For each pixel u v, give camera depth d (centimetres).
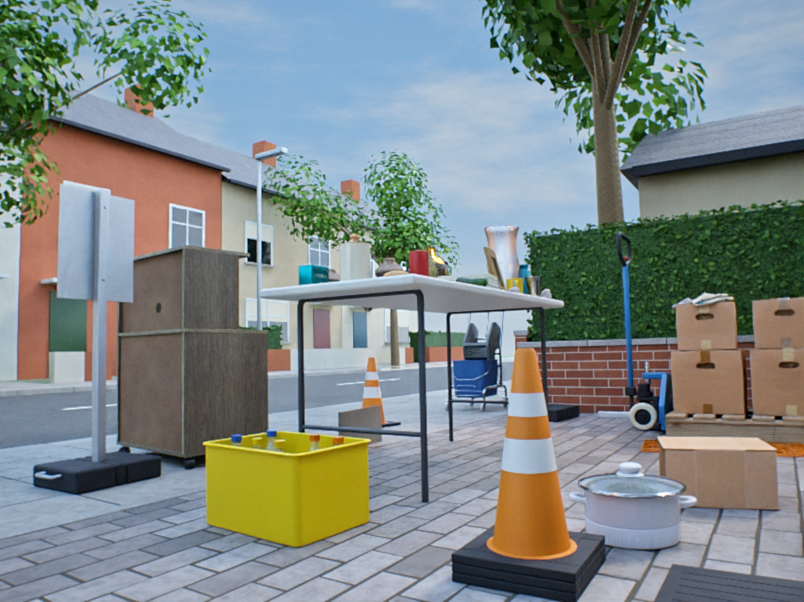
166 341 274.0
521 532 127.1
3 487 225.8
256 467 162.7
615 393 435.8
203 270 272.3
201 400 267.2
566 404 431.8
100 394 237.7
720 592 116.7
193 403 264.0
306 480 156.0
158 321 281.2
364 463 174.8
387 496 206.8
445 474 240.6
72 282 234.2
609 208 560.4
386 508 190.8
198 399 266.1
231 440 179.6
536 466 129.2
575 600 115.0
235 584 129.1
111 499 207.3
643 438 319.2
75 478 213.8
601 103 568.0
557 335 475.9
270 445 197.1
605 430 354.2
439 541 156.5
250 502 163.6
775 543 144.7
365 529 168.7
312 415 478.5
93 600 120.2
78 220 237.7
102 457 236.7
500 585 122.9
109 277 248.6
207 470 175.6
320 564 141.1
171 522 178.4
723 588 118.4
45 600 120.2
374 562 141.5
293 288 214.2
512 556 125.9
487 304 278.4
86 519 181.2
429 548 151.0
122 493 216.2
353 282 199.8
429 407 523.7
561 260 479.0
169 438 269.1
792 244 392.4
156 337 279.8
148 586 127.6
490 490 212.3
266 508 159.6
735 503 176.4
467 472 244.3
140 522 178.2
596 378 443.8
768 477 174.1
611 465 249.8
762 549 141.1
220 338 277.1
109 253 249.2
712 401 316.8
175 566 140.5
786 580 120.8
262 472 161.1
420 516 180.9
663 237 438.0
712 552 140.5
